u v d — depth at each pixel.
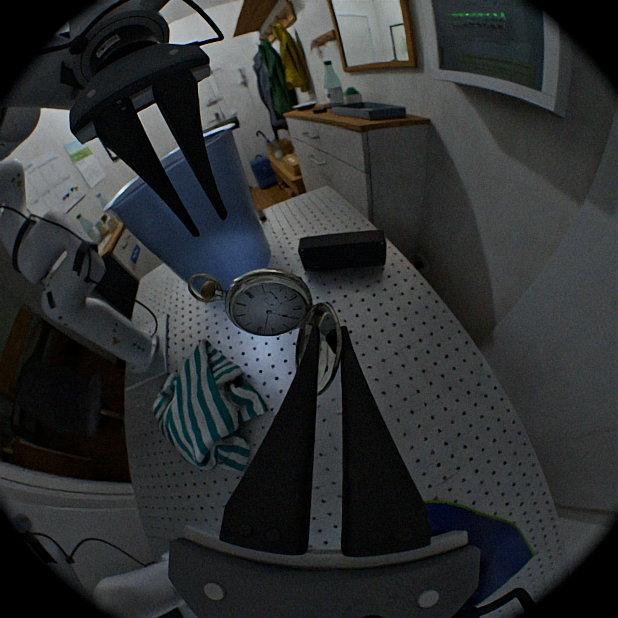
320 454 0.295
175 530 0.215
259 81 1.219
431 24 0.150
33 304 0.598
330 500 0.242
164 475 0.288
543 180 0.252
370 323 0.394
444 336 0.346
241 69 1.299
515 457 0.193
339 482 0.257
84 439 1.035
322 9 0.345
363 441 0.061
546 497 0.119
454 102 0.344
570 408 0.287
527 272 0.416
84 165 0.722
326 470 0.272
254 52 1.183
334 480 0.260
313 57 0.689
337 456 0.281
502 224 0.443
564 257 0.268
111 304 0.902
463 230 0.616
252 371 0.390
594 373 0.210
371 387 0.332
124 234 0.847
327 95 0.578
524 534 0.097
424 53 0.283
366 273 0.459
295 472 0.054
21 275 0.456
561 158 0.176
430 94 0.391
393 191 0.668
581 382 0.254
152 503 0.248
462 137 0.407
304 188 1.468
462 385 0.293
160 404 0.373
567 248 0.252
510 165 0.320
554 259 0.300
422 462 0.246
